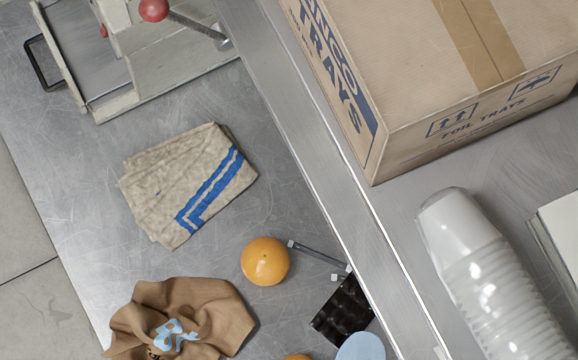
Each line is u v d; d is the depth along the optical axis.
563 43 1.135
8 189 2.987
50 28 2.107
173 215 2.072
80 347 2.923
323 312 2.060
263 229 2.094
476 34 1.135
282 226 2.095
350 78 1.167
